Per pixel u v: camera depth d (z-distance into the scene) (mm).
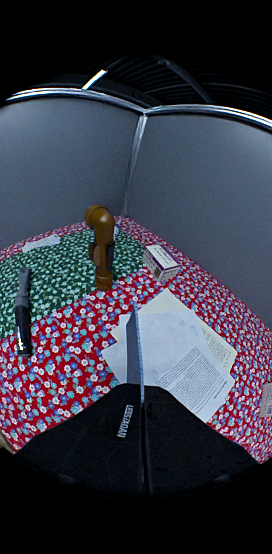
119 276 382
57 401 131
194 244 505
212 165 303
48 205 405
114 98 168
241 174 253
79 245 447
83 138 288
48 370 168
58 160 300
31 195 320
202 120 207
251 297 392
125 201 653
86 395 159
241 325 343
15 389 106
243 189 275
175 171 410
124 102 204
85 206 541
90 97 128
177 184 435
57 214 464
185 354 255
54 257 376
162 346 260
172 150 363
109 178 515
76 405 139
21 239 394
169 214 530
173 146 349
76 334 239
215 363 245
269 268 308
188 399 180
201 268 514
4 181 193
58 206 443
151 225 632
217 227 404
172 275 420
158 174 468
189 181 395
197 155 315
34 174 272
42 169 282
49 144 223
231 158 244
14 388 106
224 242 408
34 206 359
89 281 344
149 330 282
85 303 297
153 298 355
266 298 342
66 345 216
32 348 184
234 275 423
